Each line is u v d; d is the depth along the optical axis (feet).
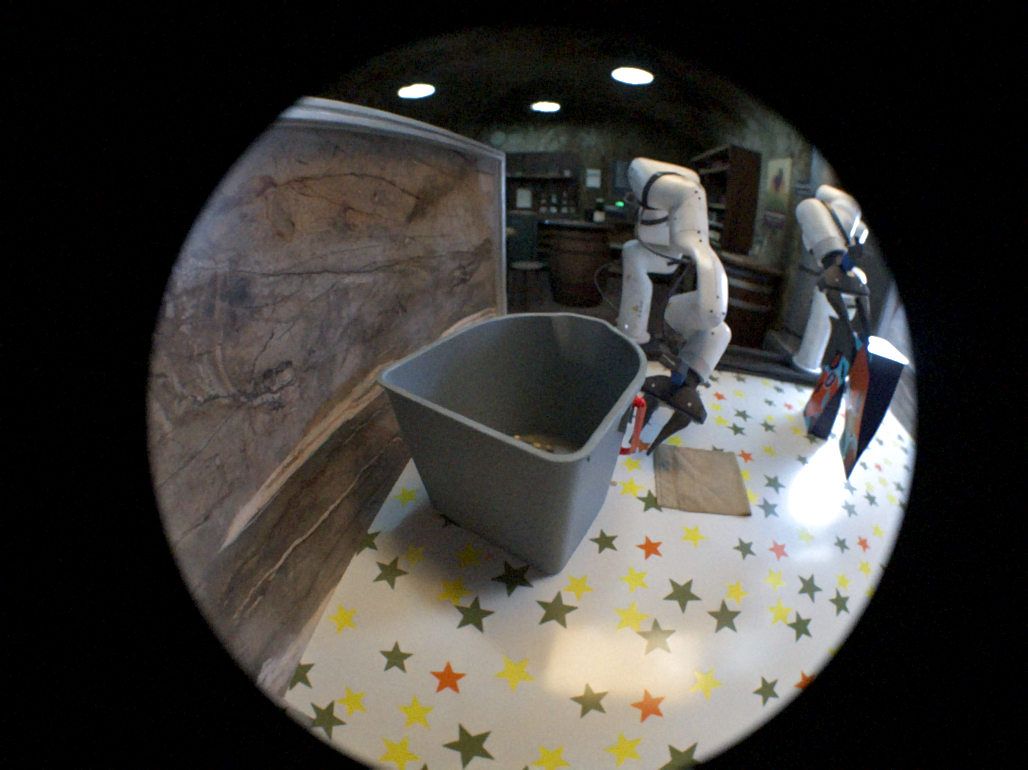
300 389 1.155
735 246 8.733
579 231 10.318
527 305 12.072
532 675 1.143
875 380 1.087
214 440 0.747
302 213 0.952
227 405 0.796
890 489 1.761
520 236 15.646
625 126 12.828
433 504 1.852
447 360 1.734
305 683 0.952
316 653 1.091
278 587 1.001
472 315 3.117
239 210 0.666
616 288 14.525
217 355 0.732
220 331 0.728
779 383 3.170
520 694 1.070
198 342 0.649
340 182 1.095
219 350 0.737
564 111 12.968
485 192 2.879
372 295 1.556
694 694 0.999
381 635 1.237
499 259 3.565
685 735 0.848
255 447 0.933
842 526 1.591
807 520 1.690
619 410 1.187
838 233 1.428
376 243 1.486
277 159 0.729
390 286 1.704
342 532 1.480
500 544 1.640
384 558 1.586
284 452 1.087
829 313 2.736
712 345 1.967
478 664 1.176
